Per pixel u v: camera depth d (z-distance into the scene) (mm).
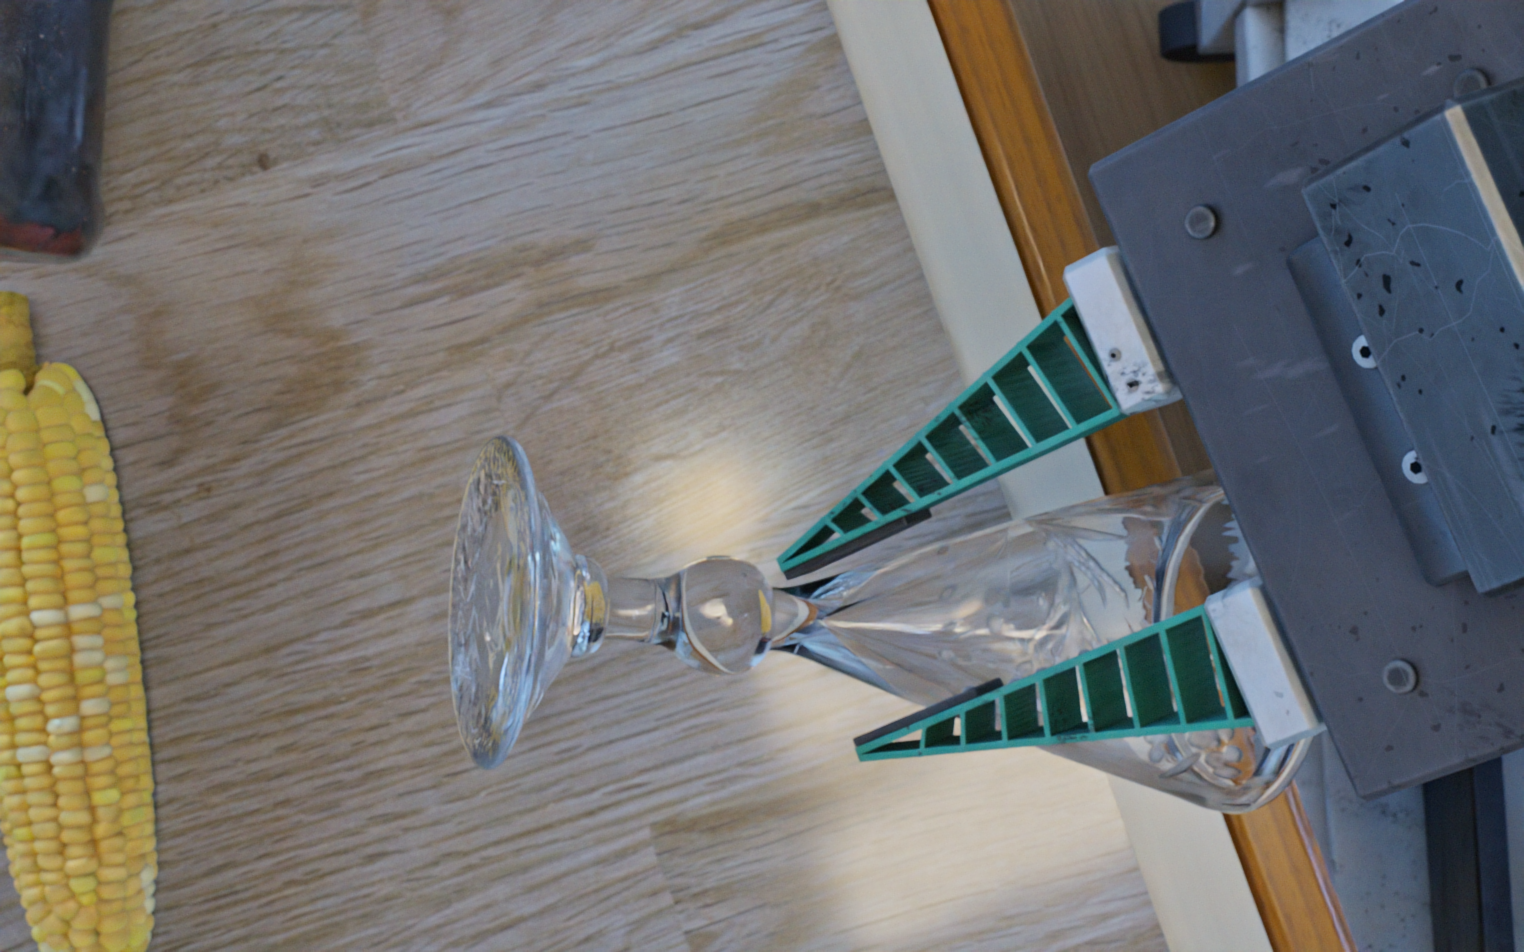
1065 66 1652
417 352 878
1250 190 529
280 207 880
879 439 877
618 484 877
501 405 878
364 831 872
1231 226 532
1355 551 528
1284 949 874
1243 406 536
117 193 880
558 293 879
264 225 880
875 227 880
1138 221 542
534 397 878
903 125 883
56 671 830
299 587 875
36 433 835
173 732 873
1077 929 871
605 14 883
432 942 871
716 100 882
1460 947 1355
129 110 882
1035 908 871
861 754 606
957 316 881
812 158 881
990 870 872
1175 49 1601
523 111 882
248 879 871
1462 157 415
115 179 881
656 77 882
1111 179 543
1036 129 884
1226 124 530
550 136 881
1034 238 882
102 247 880
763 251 880
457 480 877
